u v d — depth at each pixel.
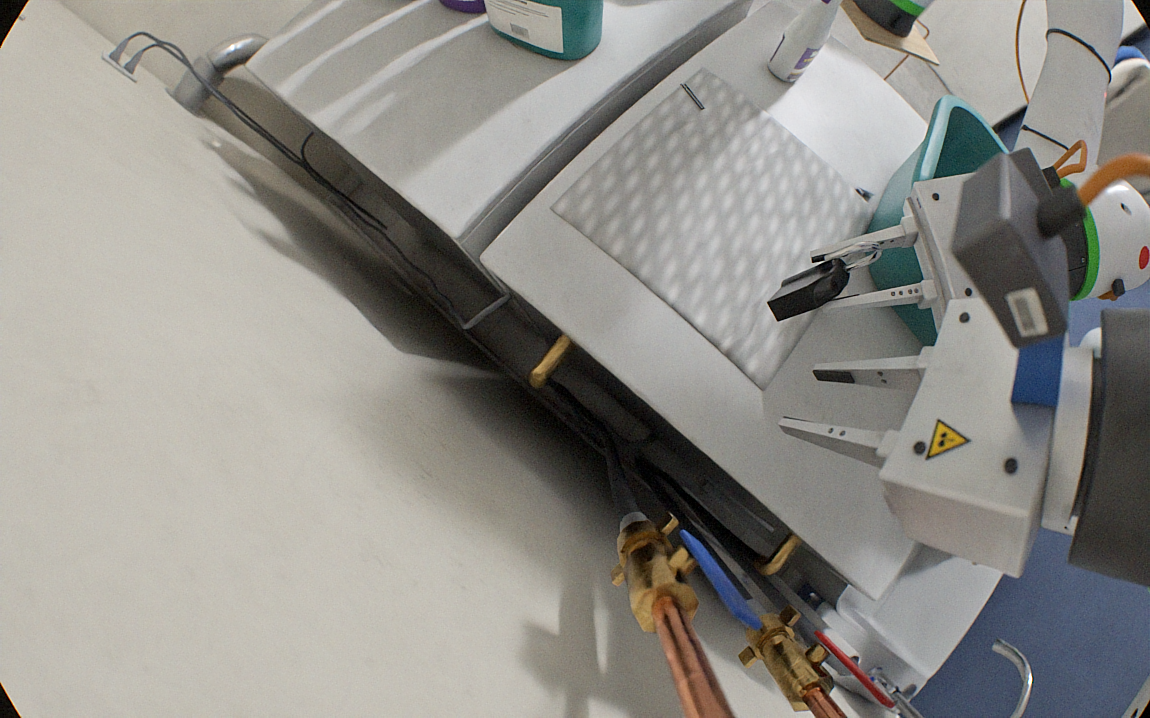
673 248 0.394
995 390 0.095
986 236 0.059
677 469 1.354
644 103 0.404
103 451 0.064
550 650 0.191
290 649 0.084
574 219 0.395
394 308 0.728
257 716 0.053
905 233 0.222
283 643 0.083
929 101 1.448
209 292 0.202
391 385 0.381
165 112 0.328
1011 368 0.092
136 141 0.195
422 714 0.098
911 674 0.479
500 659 0.158
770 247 0.394
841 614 0.491
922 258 0.222
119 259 0.119
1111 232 0.079
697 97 0.403
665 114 0.402
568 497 0.524
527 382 1.368
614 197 0.396
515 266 0.394
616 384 0.564
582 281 0.394
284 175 0.980
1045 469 0.063
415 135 0.402
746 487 0.386
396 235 1.393
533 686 0.153
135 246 0.140
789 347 0.389
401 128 0.403
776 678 0.186
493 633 0.174
